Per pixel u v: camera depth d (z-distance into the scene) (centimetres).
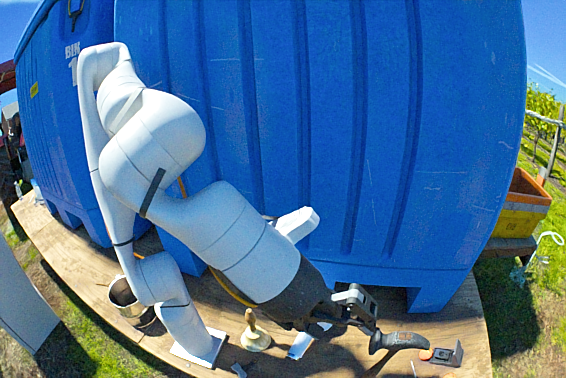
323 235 50.5
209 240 18.9
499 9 16.6
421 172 37.7
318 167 43.9
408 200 40.9
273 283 20.4
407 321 54.8
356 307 21.3
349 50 32.8
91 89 29.8
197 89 43.9
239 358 50.9
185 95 45.3
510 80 22.6
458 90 28.8
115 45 31.2
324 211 47.7
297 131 42.2
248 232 20.0
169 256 40.4
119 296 61.1
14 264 65.1
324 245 51.7
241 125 44.8
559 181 199.5
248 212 20.9
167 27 39.0
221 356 51.2
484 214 35.6
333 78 35.9
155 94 17.9
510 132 26.8
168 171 18.4
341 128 39.3
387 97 34.3
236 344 55.1
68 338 82.6
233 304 68.3
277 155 45.4
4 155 156.8
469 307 50.7
